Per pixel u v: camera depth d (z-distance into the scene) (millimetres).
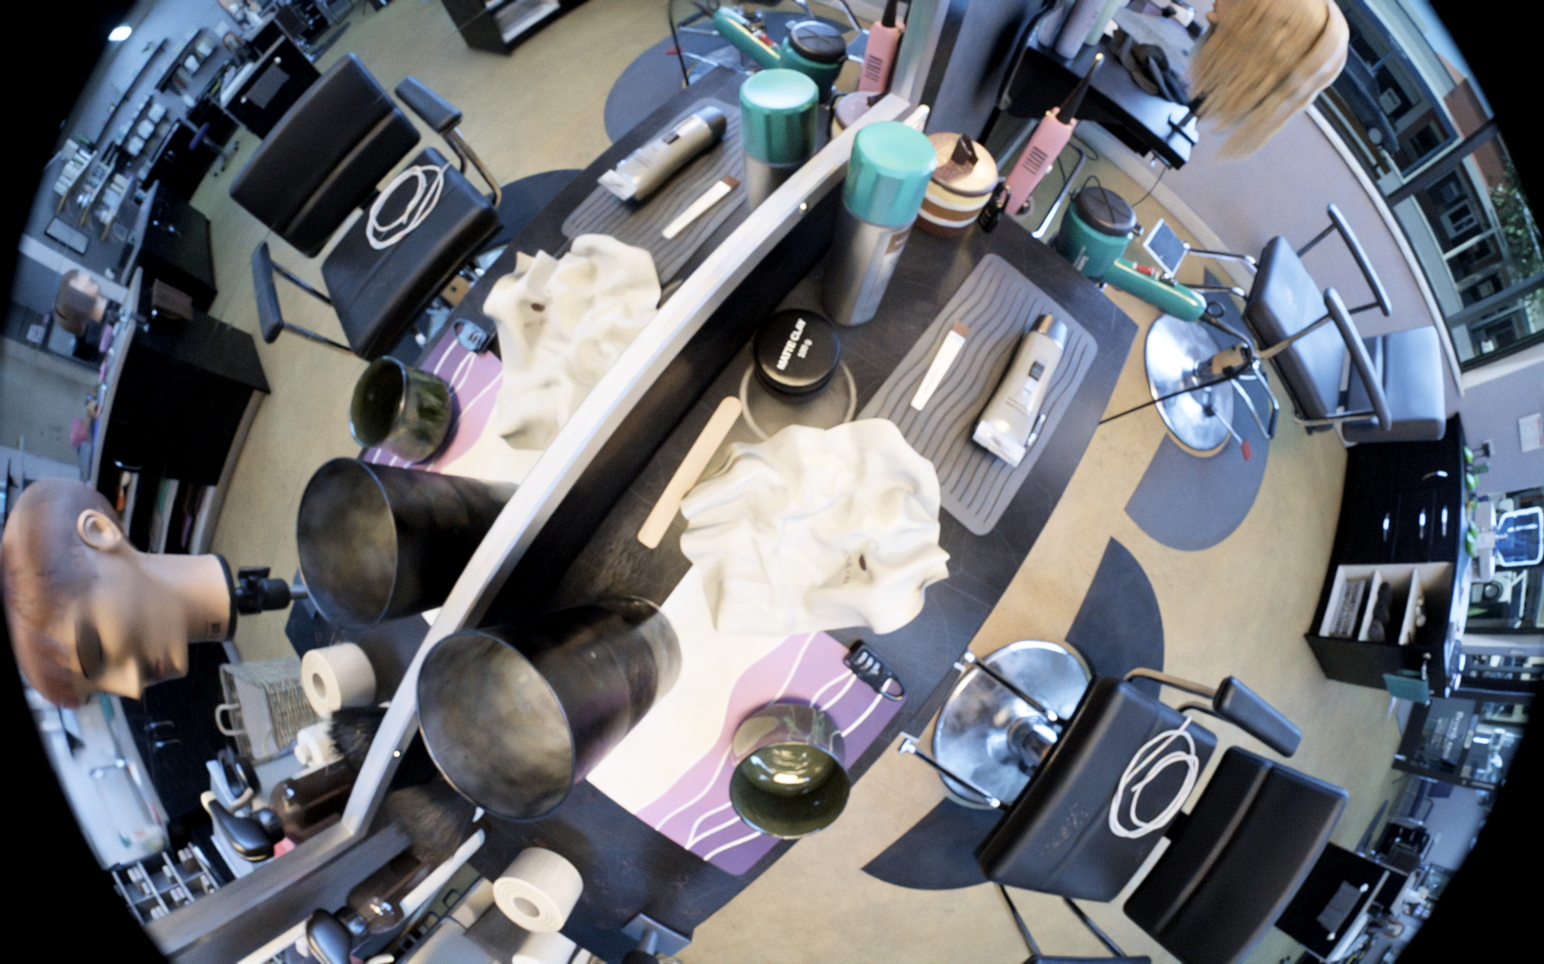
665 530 378
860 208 248
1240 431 1255
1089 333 408
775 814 286
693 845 330
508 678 252
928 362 398
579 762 167
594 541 377
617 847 330
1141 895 498
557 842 328
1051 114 321
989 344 402
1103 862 562
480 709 215
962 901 1019
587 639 230
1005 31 394
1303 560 1179
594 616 270
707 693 355
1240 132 351
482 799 162
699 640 362
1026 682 1116
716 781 342
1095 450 1253
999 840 629
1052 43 492
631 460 354
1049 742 910
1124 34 482
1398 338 470
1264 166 874
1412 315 559
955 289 413
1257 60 232
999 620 1178
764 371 347
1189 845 492
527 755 219
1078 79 492
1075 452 389
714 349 354
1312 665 1095
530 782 194
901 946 988
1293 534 1199
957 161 350
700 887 324
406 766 266
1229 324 1327
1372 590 818
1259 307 726
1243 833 397
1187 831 522
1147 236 1391
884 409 392
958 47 334
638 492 383
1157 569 1193
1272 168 847
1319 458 1252
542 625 217
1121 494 1231
